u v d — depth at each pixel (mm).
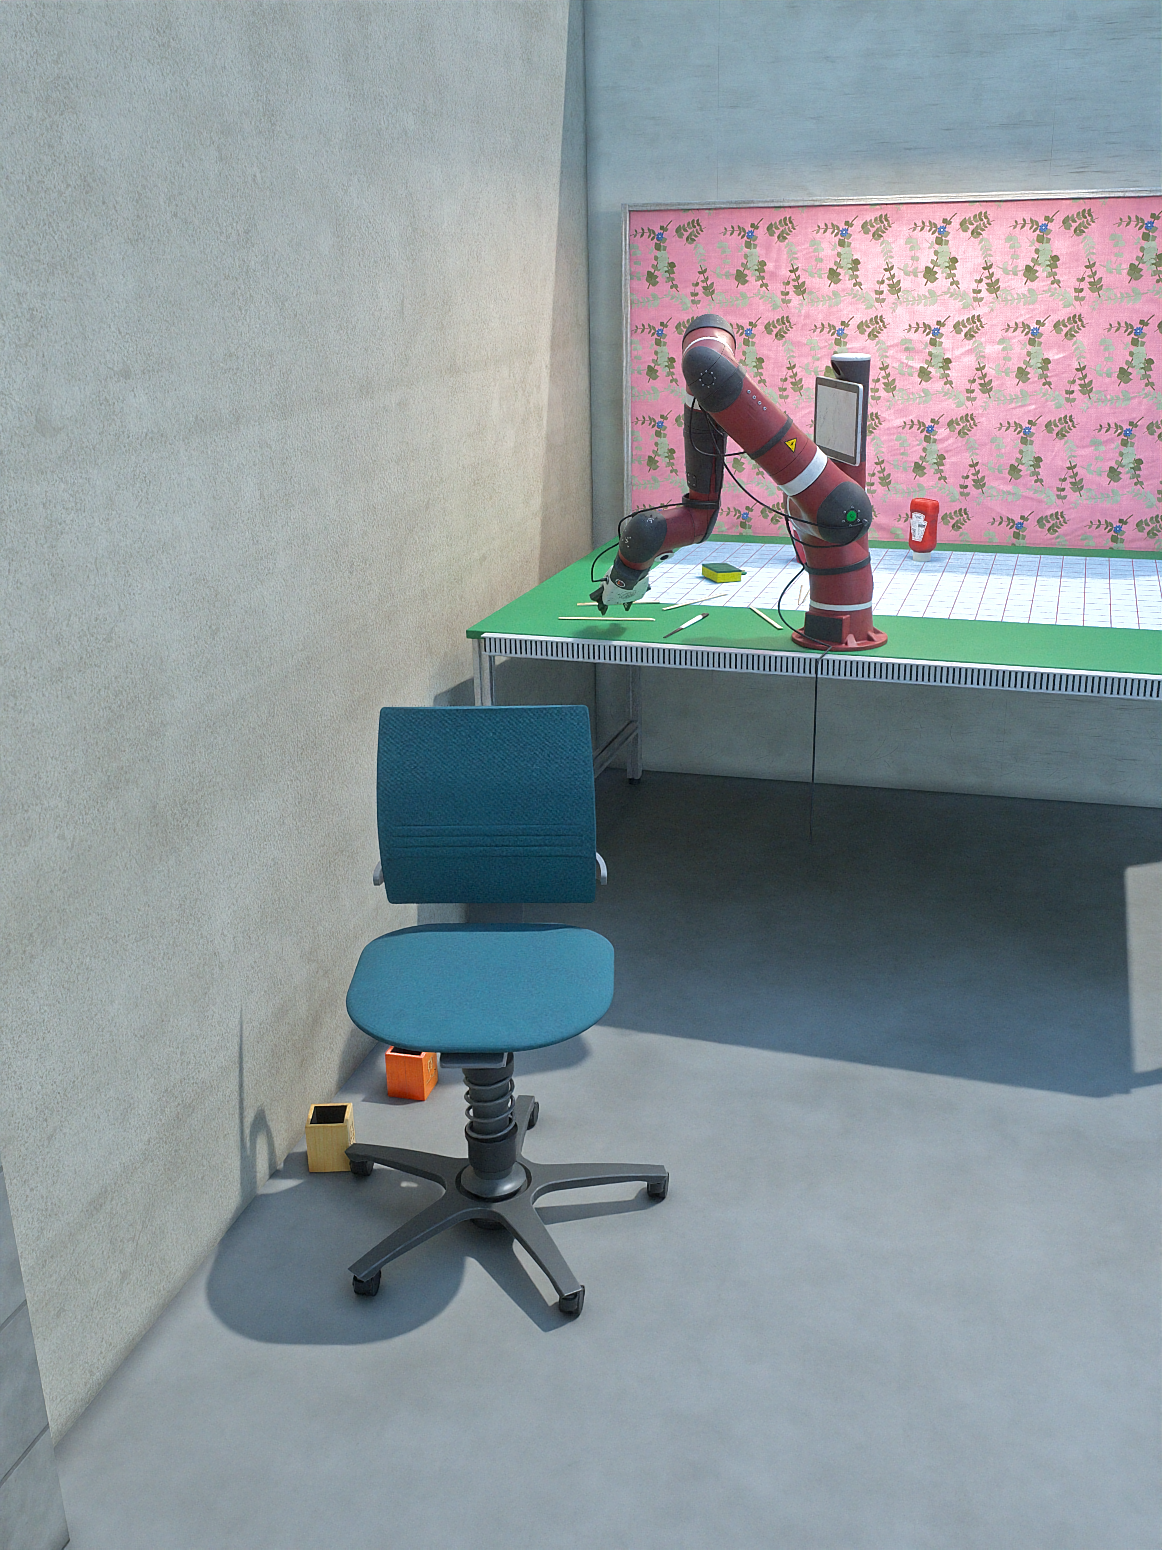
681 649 3235
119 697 2195
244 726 2574
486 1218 2562
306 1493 2085
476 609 3691
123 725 2210
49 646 2022
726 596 3686
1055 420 4083
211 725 2463
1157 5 3827
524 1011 2329
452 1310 2439
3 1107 1999
